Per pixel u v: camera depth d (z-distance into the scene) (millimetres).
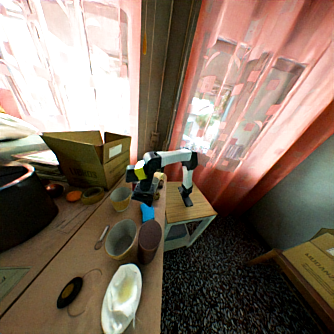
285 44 517
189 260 767
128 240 319
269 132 747
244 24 433
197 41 513
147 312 204
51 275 221
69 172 439
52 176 503
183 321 510
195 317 528
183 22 558
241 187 1015
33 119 729
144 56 639
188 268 719
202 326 507
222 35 462
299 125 653
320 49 452
